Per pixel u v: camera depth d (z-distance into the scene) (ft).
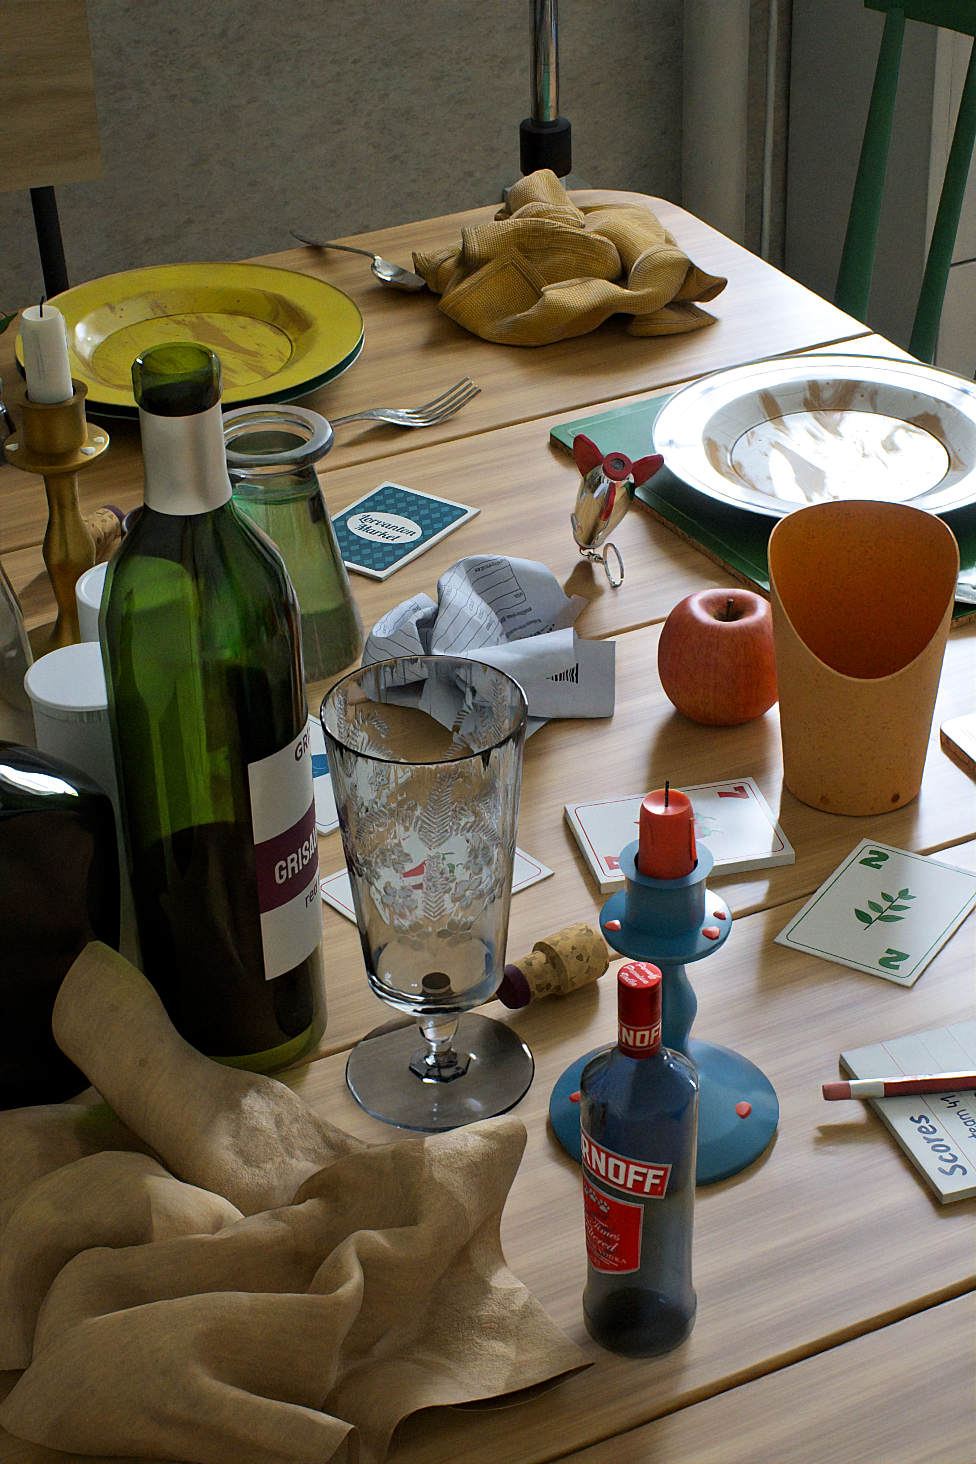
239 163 8.433
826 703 4.137
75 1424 3.130
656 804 3.441
